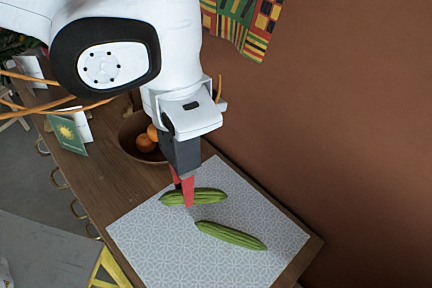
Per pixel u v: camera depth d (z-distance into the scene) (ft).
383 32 1.162
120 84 0.826
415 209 1.445
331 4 1.284
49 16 0.911
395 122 1.325
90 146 2.590
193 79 1.017
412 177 1.380
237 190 2.414
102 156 2.519
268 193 2.526
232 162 2.745
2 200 4.700
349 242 2.002
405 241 1.592
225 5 1.488
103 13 0.732
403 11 1.048
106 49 0.736
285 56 1.662
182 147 1.214
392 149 1.405
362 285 2.106
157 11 0.790
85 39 0.697
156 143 2.646
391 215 1.597
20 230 2.009
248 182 2.496
